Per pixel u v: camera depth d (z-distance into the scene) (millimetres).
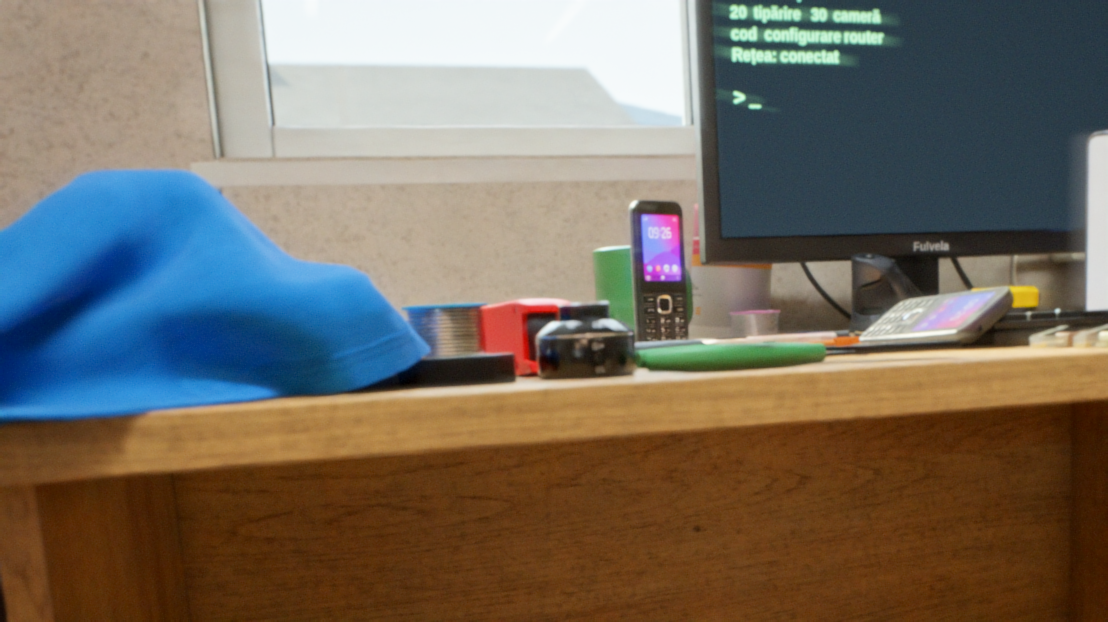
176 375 506
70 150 1047
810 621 1234
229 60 1185
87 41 1037
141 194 514
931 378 571
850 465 1218
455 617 1119
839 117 1031
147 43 1051
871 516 1235
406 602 1103
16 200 1041
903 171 1058
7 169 1035
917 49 1042
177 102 1067
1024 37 1072
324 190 1117
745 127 1007
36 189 1044
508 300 1186
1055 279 1372
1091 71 1098
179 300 496
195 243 512
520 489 1118
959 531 1270
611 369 569
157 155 1069
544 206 1181
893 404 567
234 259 507
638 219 894
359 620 1092
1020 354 610
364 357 528
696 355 568
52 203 495
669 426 535
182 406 479
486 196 1163
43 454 459
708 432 1165
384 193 1133
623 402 527
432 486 1092
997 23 1061
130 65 1050
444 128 1258
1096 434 1253
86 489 616
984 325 720
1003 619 1306
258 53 1192
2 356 481
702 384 536
